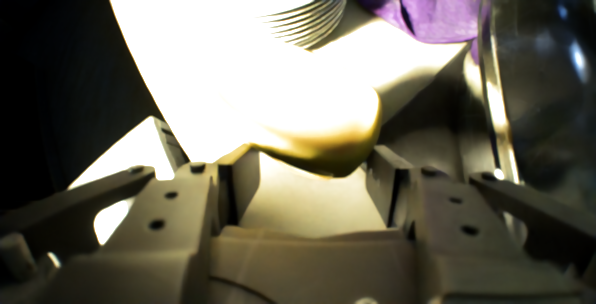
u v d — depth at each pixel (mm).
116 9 256
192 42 242
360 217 209
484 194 51
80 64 1151
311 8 179
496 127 111
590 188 65
